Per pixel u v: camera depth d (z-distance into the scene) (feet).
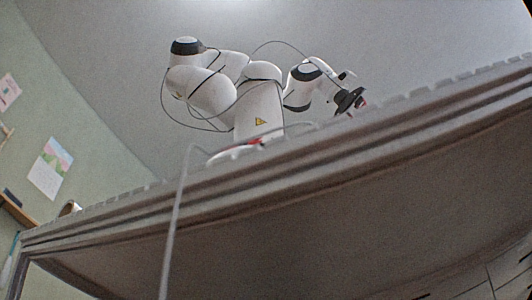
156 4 5.184
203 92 2.230
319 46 6.109
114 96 6.843
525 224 1.883
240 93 1.997
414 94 0.870
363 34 5.827
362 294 2.432
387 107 0.890
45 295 3.710
